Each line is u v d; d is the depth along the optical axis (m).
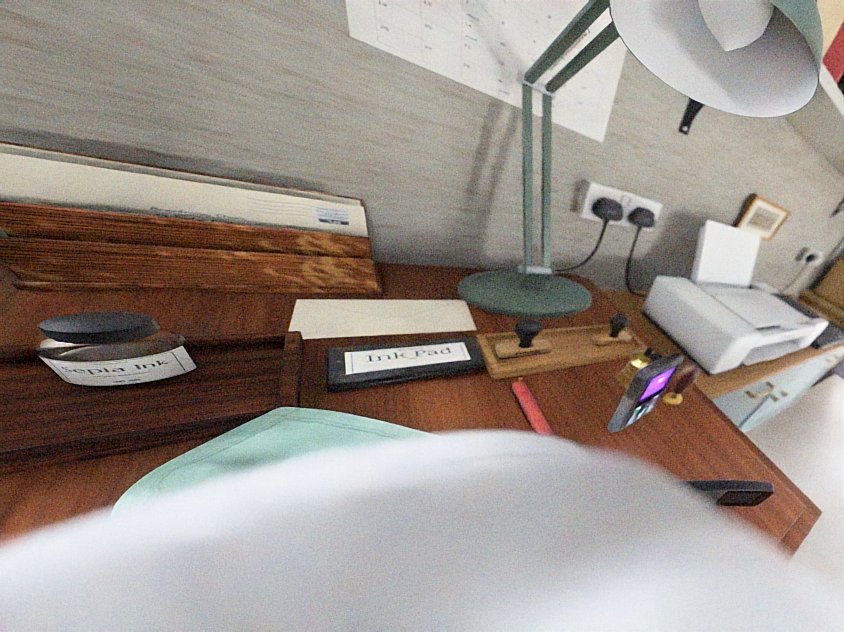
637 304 0.737
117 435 0.168
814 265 1.321
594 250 0.599
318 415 0.220
